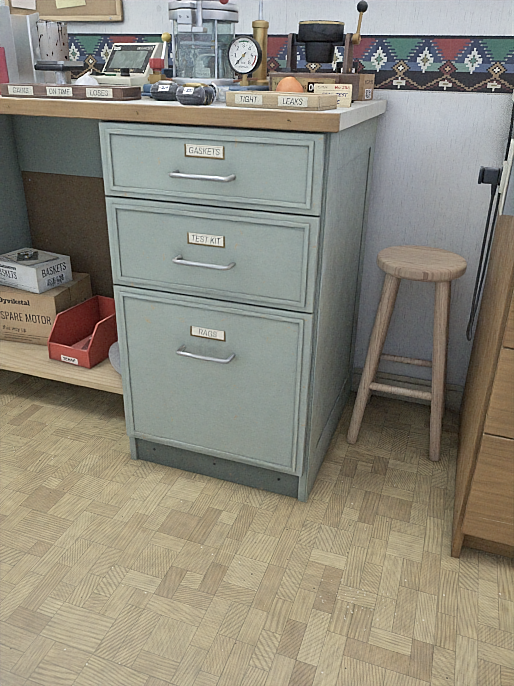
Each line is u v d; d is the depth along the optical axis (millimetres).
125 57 1562
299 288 1153
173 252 1216
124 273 1278
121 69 1485
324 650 1037
